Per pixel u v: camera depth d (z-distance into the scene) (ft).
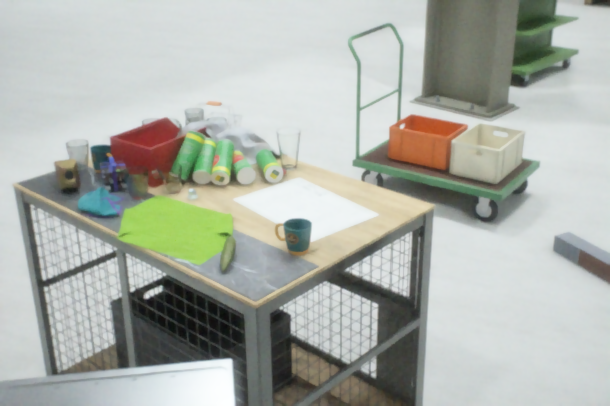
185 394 6.636
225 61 26.980
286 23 32.238
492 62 20.866
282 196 9.111
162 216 8.638
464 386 11.117
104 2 36.238
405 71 25.667
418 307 9.503
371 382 10.473
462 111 21.761
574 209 16.239
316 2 36.100
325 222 8.492
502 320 12.595
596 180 17.559
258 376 7.354
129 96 23.452
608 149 19.231
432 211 8.866
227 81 24.818
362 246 8.024
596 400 10.863
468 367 11.505
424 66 22.332
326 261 7.726
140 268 14.186
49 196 9.150
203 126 10.426
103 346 11.208
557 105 22.314
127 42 29.443
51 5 35.564
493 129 16.542
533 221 15.757
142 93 23.717
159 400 6.573
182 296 11.301
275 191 9.240
